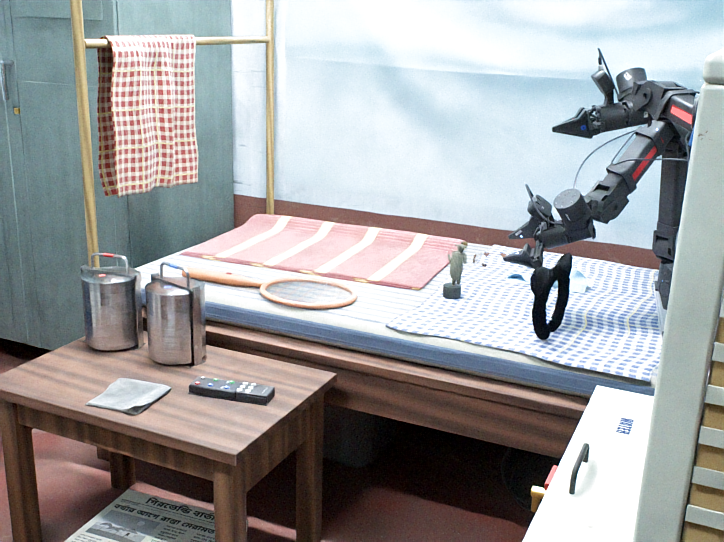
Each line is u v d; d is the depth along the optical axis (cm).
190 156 237.2
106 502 206.1
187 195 268.3
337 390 187.7
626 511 91.9
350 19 259.7
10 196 259.5
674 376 62.7
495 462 230.4
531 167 248.0
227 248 236.5
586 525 89.2
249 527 197.9
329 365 186.9
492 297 204.5
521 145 247.6
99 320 186.2
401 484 218.1
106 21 227.4
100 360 184.6
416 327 183.1
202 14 260.8
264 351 193.5
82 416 161.2
